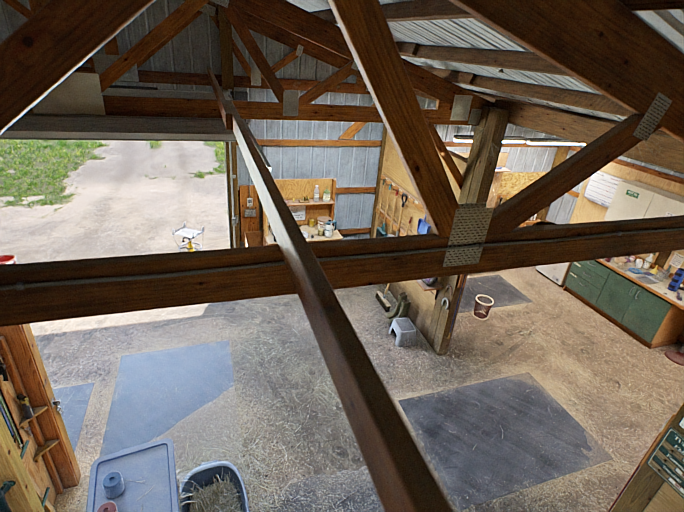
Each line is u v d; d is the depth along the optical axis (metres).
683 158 2.451
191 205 8.815
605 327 5.976
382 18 0.836
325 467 3.636
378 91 0.904
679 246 1.576
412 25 2.591
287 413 4.128
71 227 7.406
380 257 1.124
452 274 1.246
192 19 4.733
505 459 3.861
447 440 3.996
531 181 7.566
